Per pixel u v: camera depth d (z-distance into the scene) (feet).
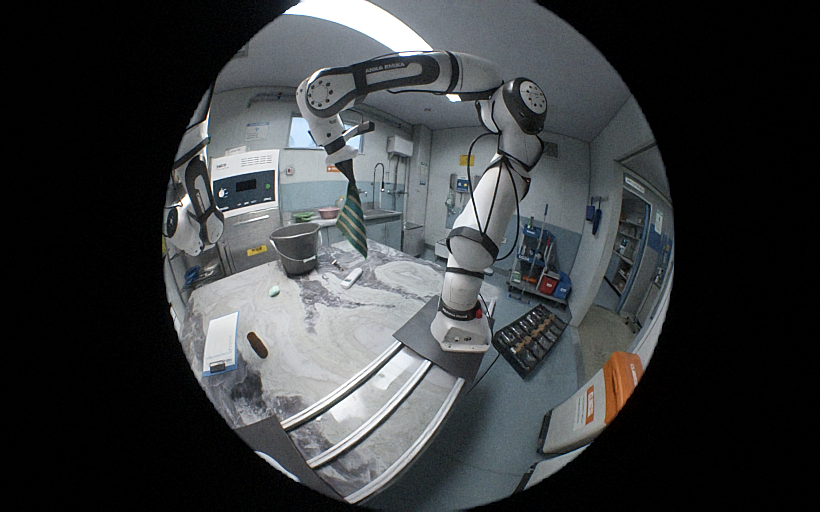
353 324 1.587
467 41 1.586
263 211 2.590
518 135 0.746
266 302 1.421
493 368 3.034
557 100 2.348
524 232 5.533
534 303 5.584
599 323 3.087
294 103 2.992
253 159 1.906
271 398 0.409
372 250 3.774
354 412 0.661
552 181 5.430
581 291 3.786
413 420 0.679
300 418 0.392
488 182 0.956
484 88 0.658
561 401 1.290
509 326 3.992
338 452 0.265
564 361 2.440
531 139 0.724
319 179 5.246
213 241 0.409
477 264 0.872
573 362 2.220
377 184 7.826
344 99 0.551
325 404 0.610
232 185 1.583
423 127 8.316
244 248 2.240
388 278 2.661
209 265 1.512
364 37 1.459
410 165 9.322
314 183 5.112
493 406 1.983
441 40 1.723
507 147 0.843
